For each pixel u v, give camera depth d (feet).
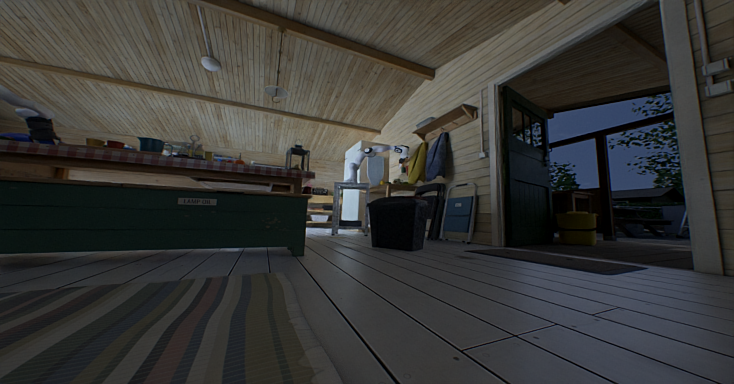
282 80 9.873
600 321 1.633
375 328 1.448
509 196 6.581
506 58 6.745
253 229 3.788
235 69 9.196
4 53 8.007
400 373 1.030
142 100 10.508
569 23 5.335
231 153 14.983
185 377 0.948
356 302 1.890
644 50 6.815
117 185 3.142
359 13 6.818
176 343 1.199
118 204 3.156
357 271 3.005
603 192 10.291
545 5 5.818
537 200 7.698
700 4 3.656
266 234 3.859
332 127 13.446
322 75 9.740
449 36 7.447
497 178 6.655
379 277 2.722
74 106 10.620
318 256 4.099
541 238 7.635
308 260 3.693
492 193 6.716
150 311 1.584
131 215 3.198
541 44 5.865
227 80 9.700
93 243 3.021
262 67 9.181
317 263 3.468
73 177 5.796
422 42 7.907
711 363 1.161
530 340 1.345
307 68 9.353
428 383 0.971
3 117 11.037
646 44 6.758
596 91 10.139
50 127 4.348
